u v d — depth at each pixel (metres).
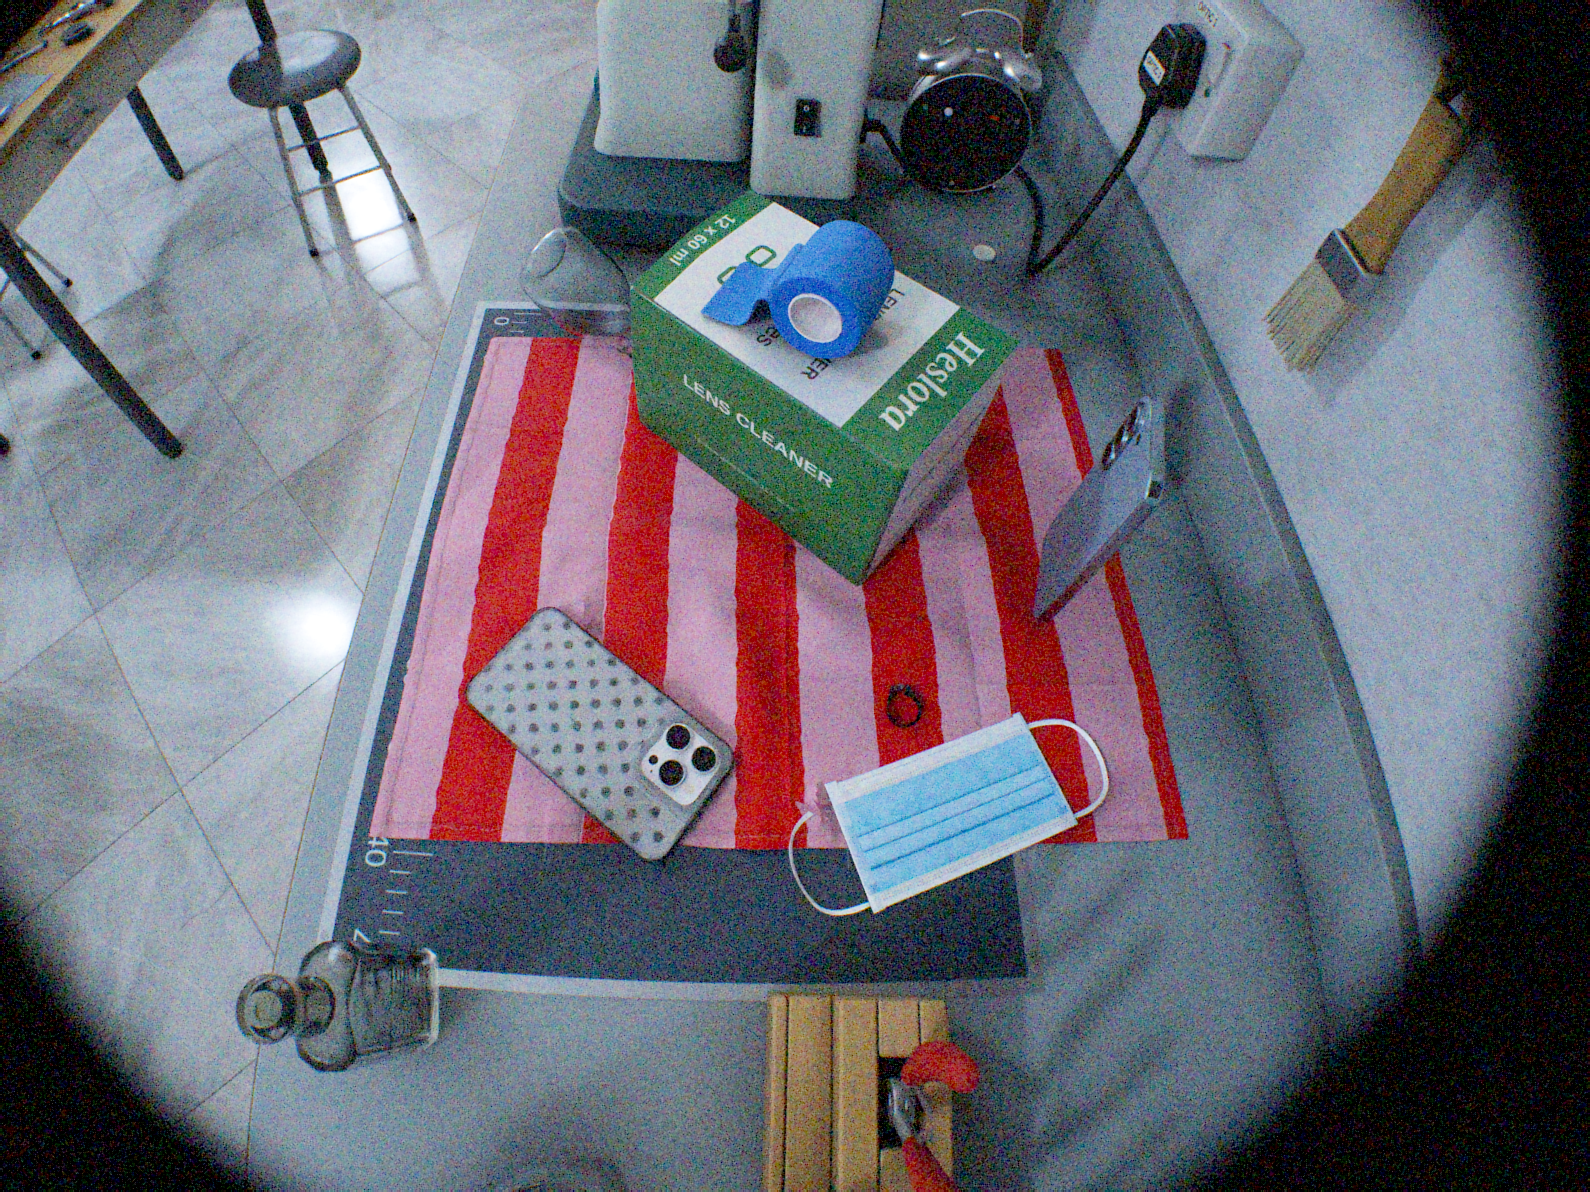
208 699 1.283
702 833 0.390
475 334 0.588
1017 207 0.696
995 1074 0.328
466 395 0.553
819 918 0.369
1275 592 0.418
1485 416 0.291
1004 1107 0.320
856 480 0.392
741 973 0.354
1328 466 0.396
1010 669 0.442
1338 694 0.364
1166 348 0.540
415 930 0.359
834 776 0.408
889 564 0.481
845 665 0.439
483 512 0.496
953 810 0.397
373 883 0.371
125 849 1.128
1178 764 0.412
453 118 2.327
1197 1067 0.325
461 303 0.607
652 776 0.396
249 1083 0.953
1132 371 0.582
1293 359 0.390
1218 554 0.475
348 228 2.015
